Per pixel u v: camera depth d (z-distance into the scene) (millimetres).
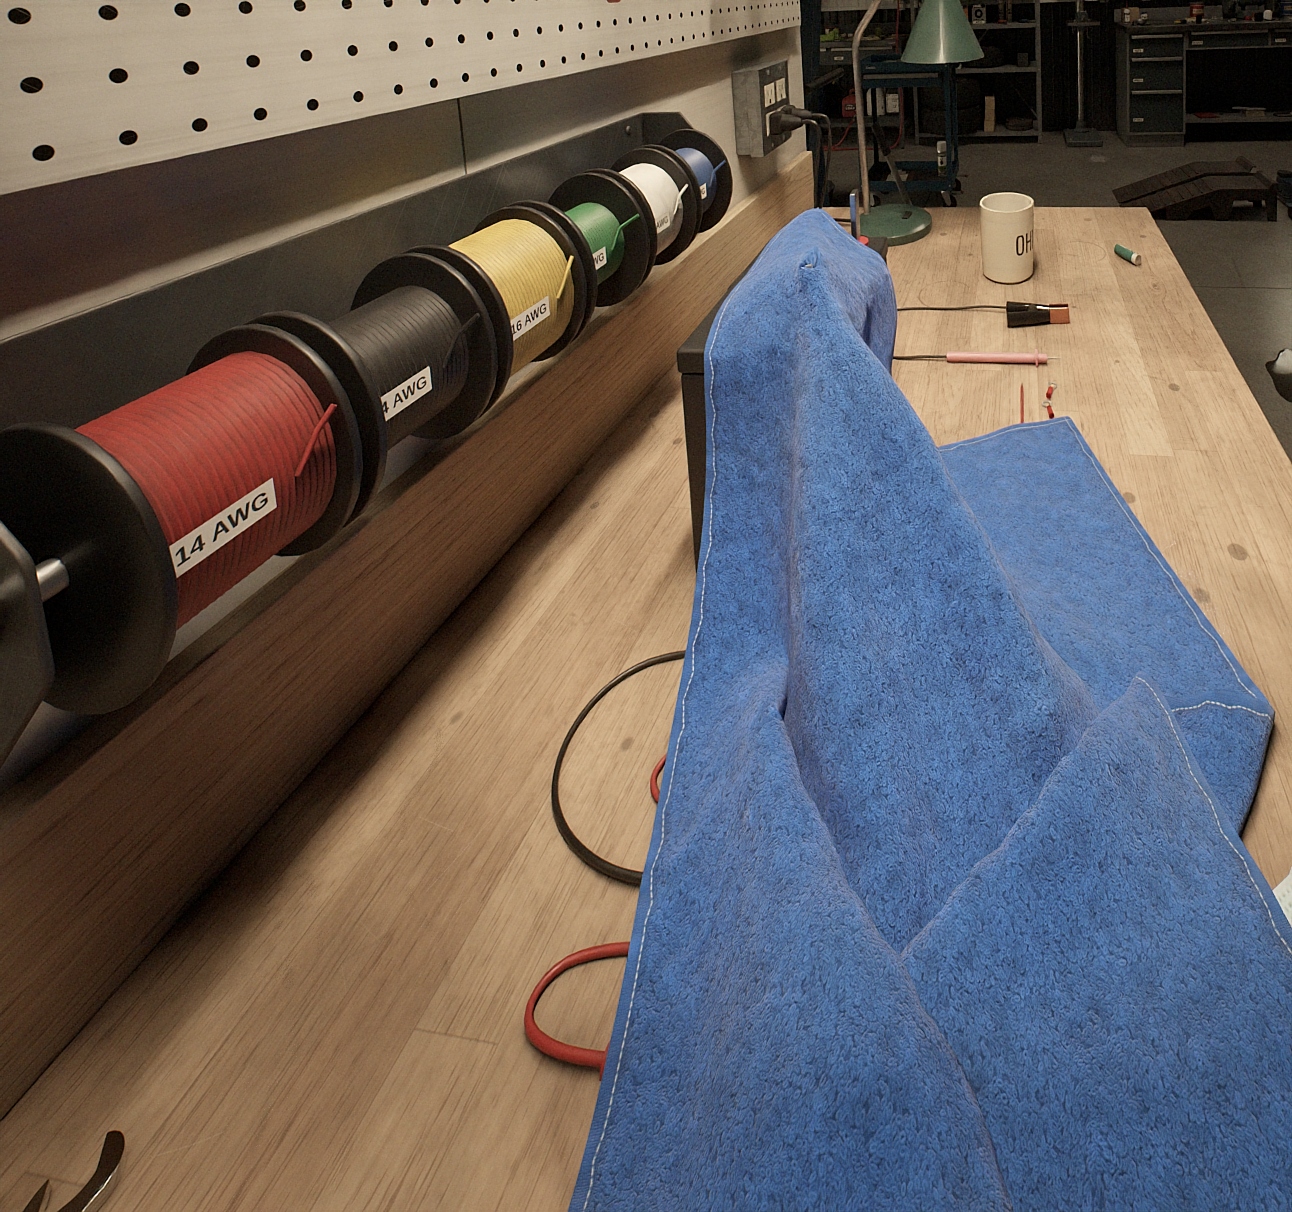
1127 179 4439
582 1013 267
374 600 392
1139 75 5158
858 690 326
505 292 394
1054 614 414
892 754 313
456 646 422
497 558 483
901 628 354
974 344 746
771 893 274
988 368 699
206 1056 261
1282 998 244
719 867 296
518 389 515
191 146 309
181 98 306
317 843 326
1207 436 582
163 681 301
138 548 226
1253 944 259
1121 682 377
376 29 400
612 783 345
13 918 251
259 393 277
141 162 292
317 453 286
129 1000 276
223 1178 233
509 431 496
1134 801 298
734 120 936
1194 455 560
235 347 294
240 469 260
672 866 300
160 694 296
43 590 227
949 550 371
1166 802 303
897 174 2028
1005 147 5426
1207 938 262
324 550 370
